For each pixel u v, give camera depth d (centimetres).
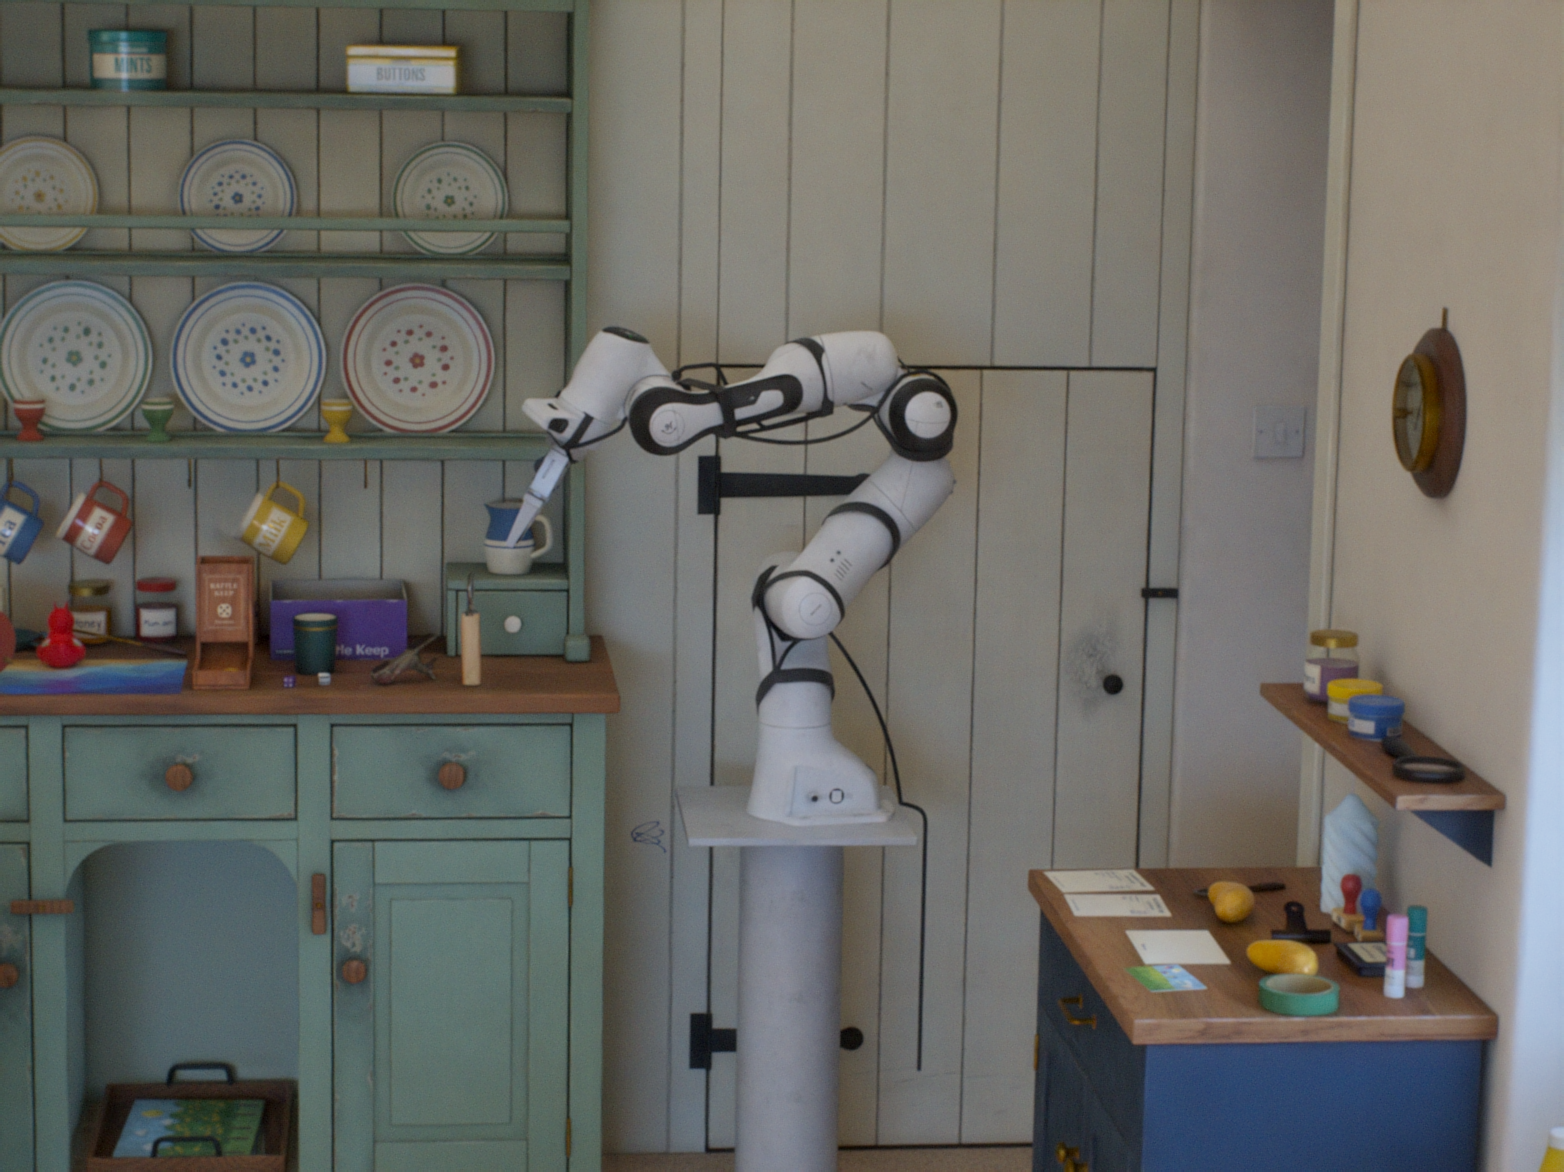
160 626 550.7
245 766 519.4
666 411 506.6
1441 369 423.5
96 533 536.3
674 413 506.9
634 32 552.8
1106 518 574.5
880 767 577.6
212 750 518.5
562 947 529.3
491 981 529.5
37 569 555.7
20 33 541.4
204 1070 572.3
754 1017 530.8
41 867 518.8
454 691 521.2
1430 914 435.8
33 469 553.0
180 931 568.0
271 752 519.5
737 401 510.6
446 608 554.9
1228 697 579.8
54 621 531.5
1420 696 440.1
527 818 526.0
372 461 558.5
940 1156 586.3
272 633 541.1
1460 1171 411.6
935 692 576.4
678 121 555.9
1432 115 435.0
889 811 529.3
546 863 526.9
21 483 537.6
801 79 556.9
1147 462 573.7
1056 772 581.1
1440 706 431.6
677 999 580.5
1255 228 566.8
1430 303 435.9
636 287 559.7
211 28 544.4
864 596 572.4
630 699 571.0
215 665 530.6
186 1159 532.9
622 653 569.6
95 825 518.7
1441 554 431.2
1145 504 574.8
